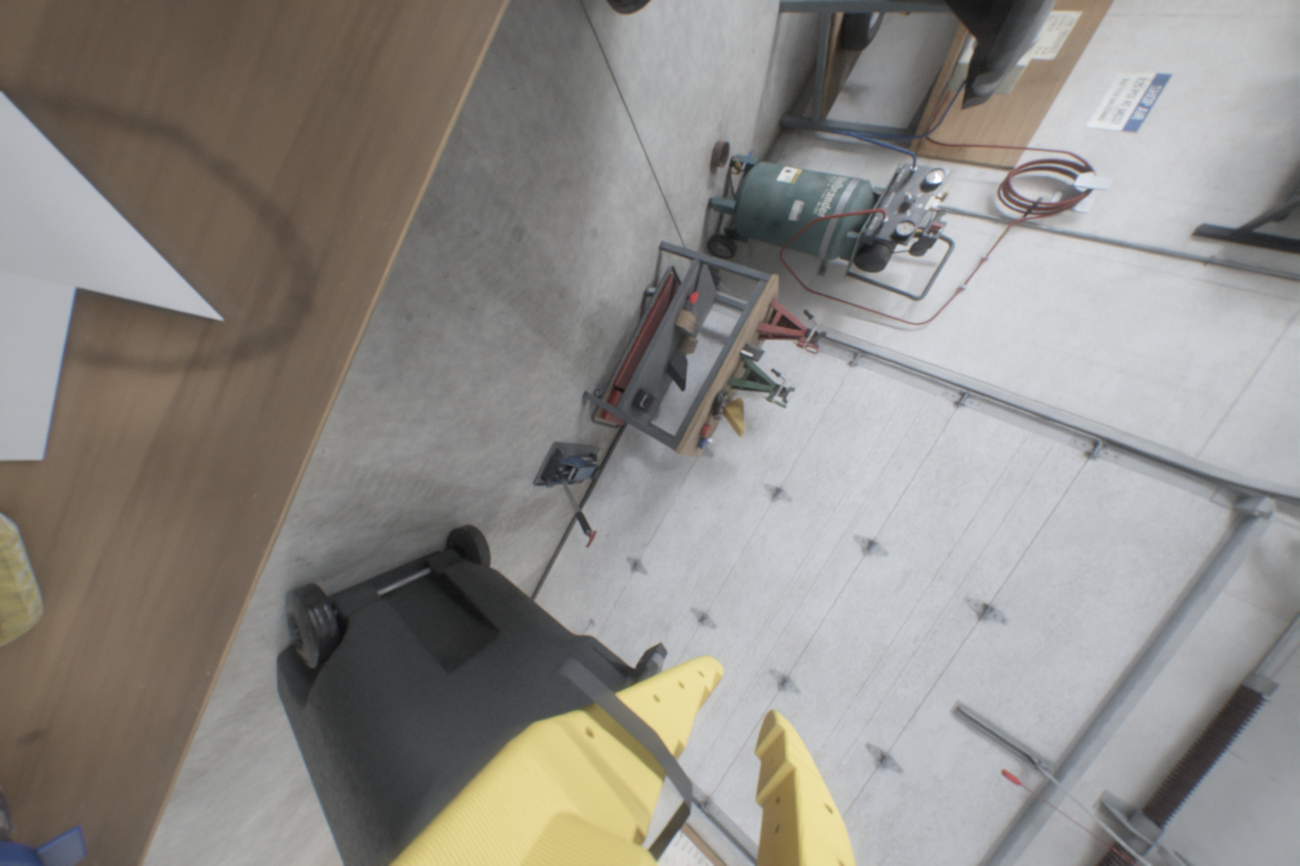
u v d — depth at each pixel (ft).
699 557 6.942
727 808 6.250
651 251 5.737
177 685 0.640
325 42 0.436
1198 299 4.851
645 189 4.916
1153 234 5.096
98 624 0.513
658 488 7.440
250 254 0.469
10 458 0.384
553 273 4.292
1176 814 4.336
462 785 2.587
